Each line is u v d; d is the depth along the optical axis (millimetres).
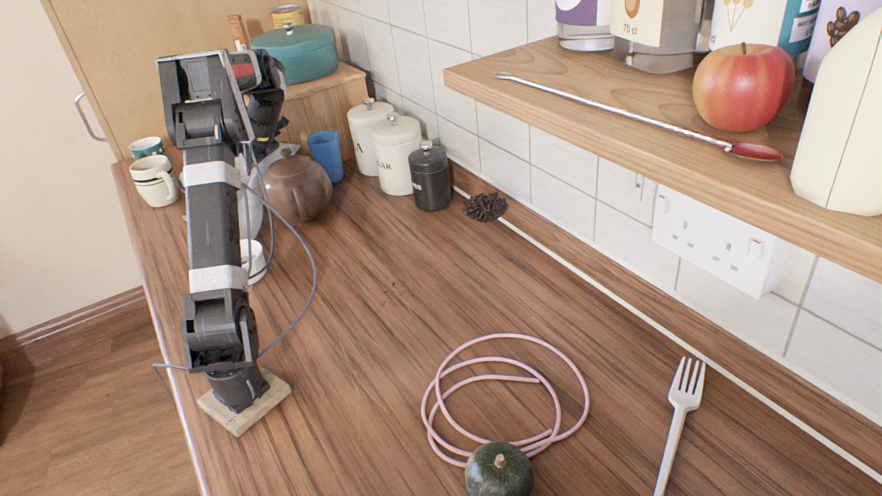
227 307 683
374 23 1231
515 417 693
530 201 968
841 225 313
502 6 833
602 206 811
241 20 1378
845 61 289
